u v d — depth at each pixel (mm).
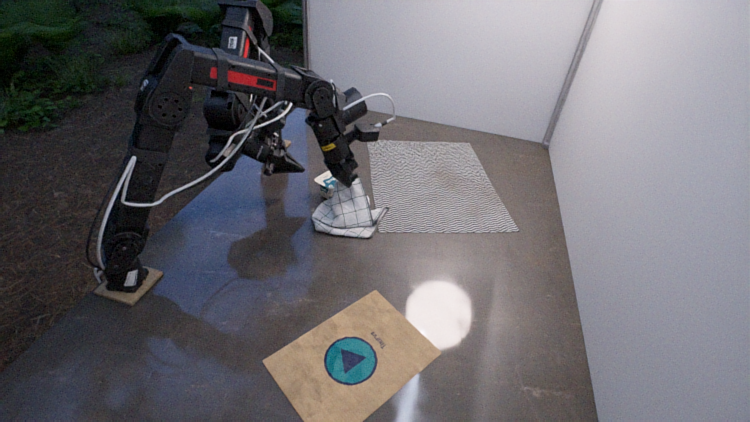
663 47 657
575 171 988
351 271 806
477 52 1245
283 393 593
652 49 698
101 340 634
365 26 1286
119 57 3846
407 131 1345
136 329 656
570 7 1109
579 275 809
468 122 1388
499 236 936
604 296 675
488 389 626
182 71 546
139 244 666
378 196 1022
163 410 557
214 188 992
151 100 544
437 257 860
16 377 572
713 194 454
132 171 598
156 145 597
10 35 2856
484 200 1049
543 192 1109
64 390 565
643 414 490
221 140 811
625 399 539
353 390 605
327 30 1325
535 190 1113
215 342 651
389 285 784
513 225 973
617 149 759
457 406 599
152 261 780
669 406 446
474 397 613
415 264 837
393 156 1196
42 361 596
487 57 1246
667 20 662
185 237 843
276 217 922
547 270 856
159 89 542
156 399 568
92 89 3199
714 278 422
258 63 642
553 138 1291
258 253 824
